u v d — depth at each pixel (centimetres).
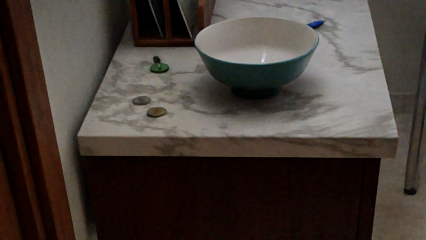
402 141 236.2
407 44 236.8
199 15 100.2
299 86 91.8
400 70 242.4
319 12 111.3
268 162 86.1
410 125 244.1
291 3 114.8
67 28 85.5
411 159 204.9
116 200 91.3
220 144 83.4
